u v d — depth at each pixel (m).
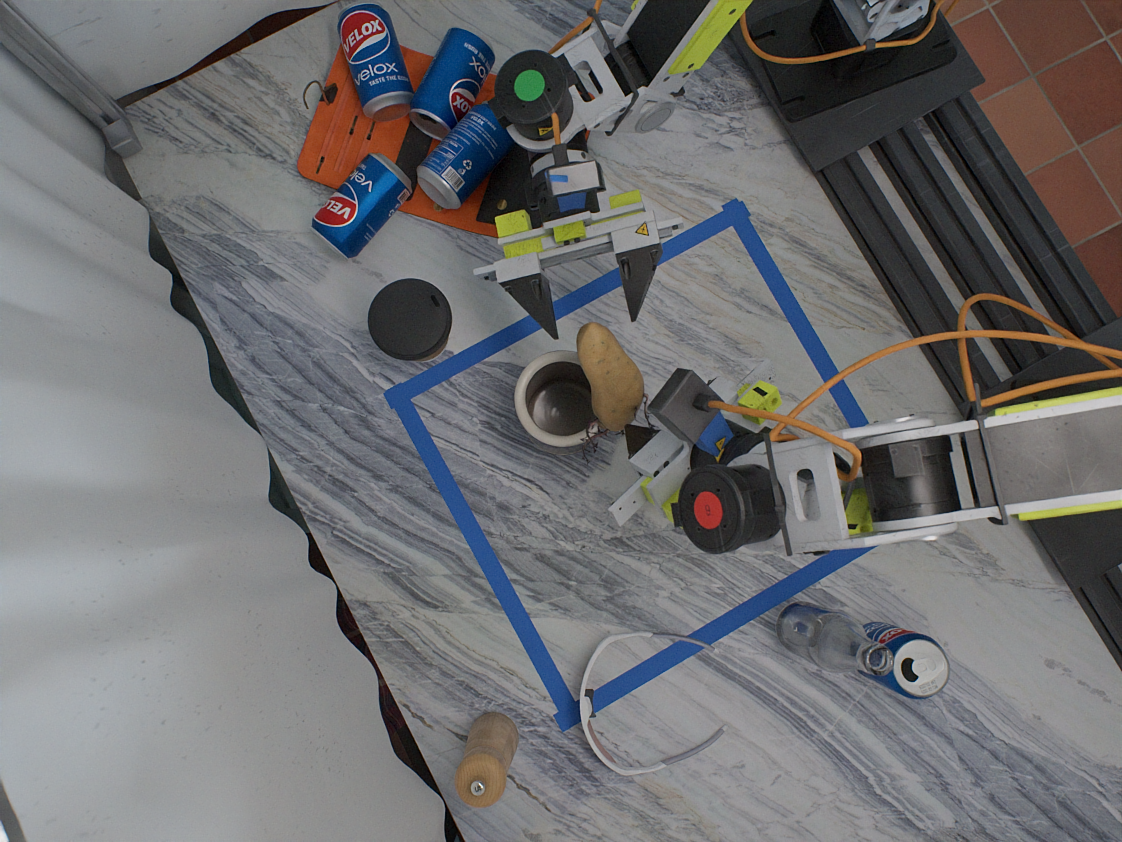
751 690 0.914
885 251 0.935
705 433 0.637
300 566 0.900
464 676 0.918
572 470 0.946
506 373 0.961
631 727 0.910
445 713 0.913
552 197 0.758
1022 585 0.927
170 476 0.704
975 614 0.924
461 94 0.945
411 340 0.864
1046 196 1.910
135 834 0.421
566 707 0.913
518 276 0.771
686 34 0.681
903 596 0.926
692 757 0.906
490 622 0.925
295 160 0.996
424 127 0.978
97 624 0.487
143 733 0.483
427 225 0.984
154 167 0.995
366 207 0.926
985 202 0.968
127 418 0.648
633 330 0.967
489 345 0.965
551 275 0.976
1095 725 0.908
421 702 0.915
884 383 0.957
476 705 0.914
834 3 0.887
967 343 0.921
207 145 0.999
